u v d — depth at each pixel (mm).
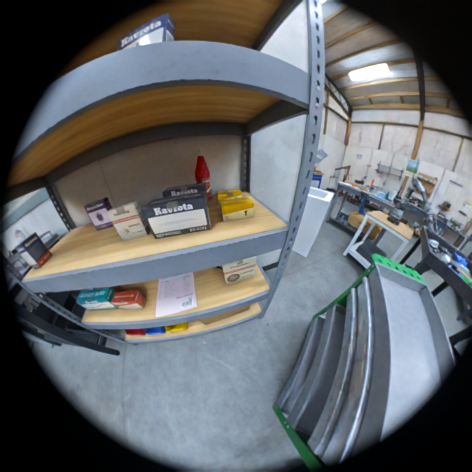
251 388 399
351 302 354
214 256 259
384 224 801
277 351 600
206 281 563
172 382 363
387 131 1878
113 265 173
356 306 326
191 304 451
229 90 167
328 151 3529
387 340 120
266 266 1176
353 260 1292
